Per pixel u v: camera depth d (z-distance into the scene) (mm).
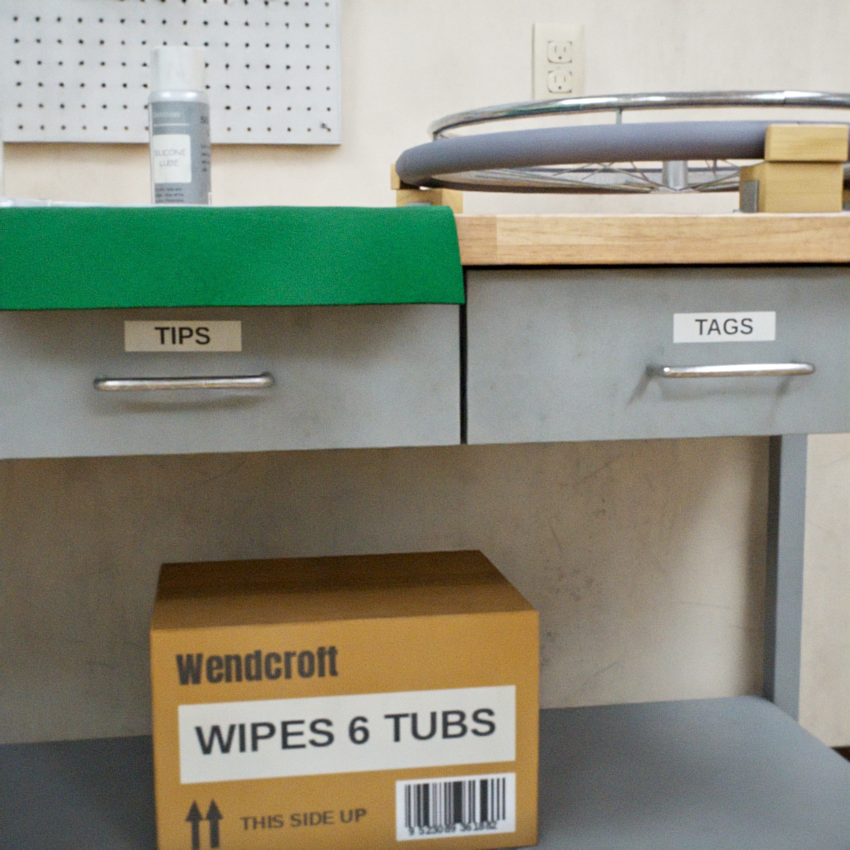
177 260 954
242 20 1645
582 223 1037
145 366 1019
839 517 1892
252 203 1697
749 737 1700
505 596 1412
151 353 1018
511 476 1802
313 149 1701
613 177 1661
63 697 1738
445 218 1008
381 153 1716
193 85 1378
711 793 1523
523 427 1076
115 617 1736
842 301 1109
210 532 1743
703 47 1770
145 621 1743
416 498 1784
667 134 1113
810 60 1797
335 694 1329
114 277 942
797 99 1142
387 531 1783
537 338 1068
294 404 1042
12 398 1005
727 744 1676
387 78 1705
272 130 1669
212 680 1307
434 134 1365
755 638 1895
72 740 1708
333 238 982
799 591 1818
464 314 1066
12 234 946
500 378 1068
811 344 1109
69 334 1006
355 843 1353
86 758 1645
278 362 1036
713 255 1058
